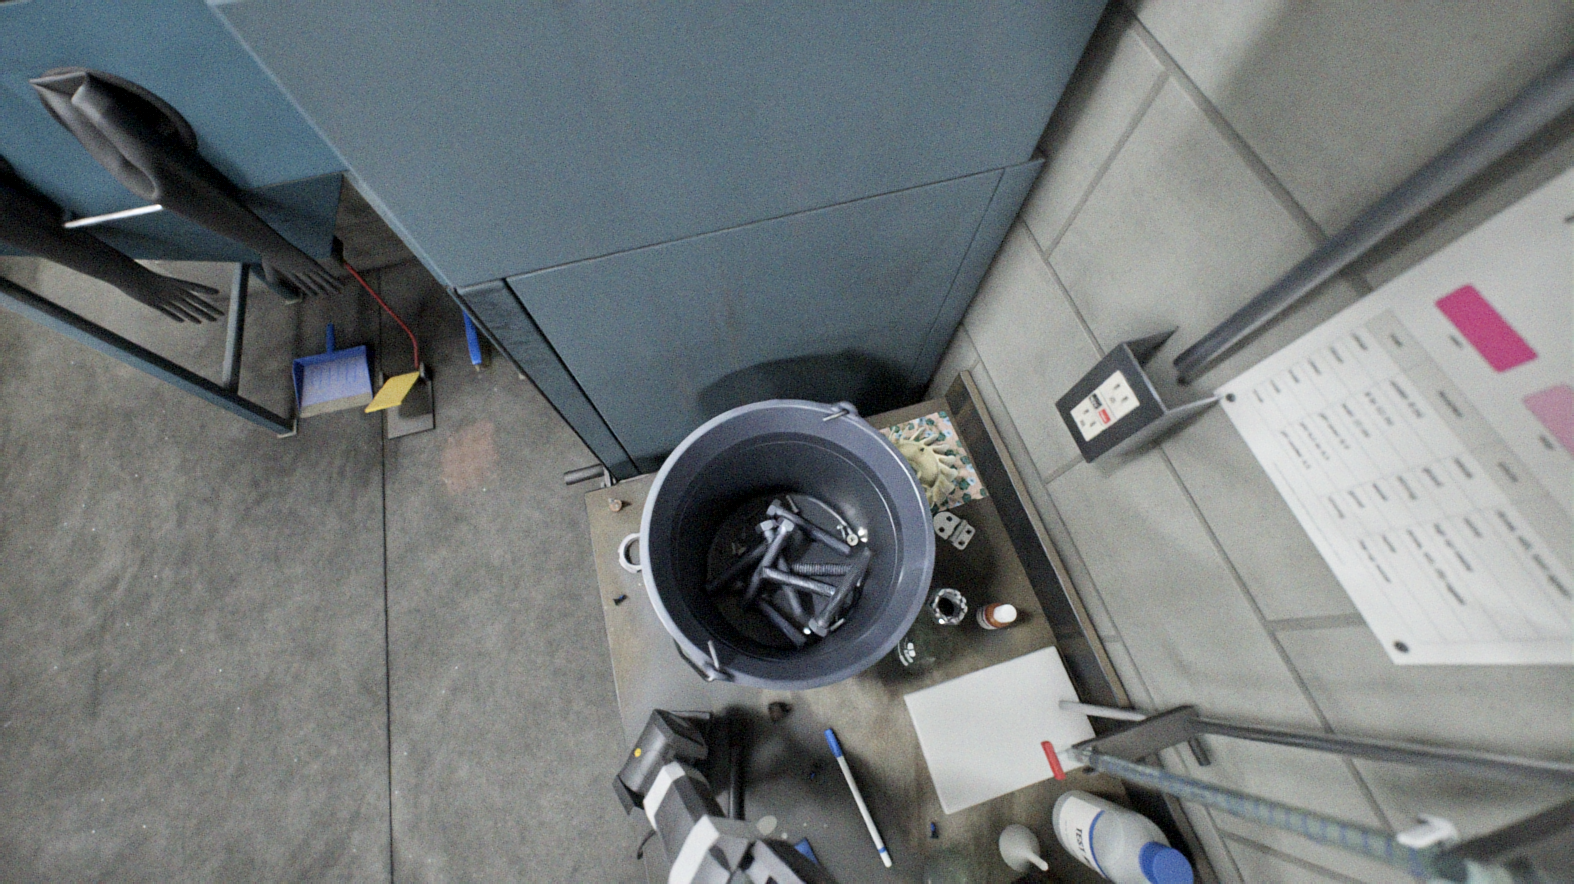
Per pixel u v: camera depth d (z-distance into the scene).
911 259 0.613
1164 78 0.405
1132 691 0.636
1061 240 0.554
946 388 0.905
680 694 0.712
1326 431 0.361
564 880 1.367
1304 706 0.429
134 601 1.615
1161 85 0.409
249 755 1.466
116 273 1.125
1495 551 0.295
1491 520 0.293
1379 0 0.283
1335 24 0.302
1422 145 0.282
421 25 0.295
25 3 0.772
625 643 0.735
